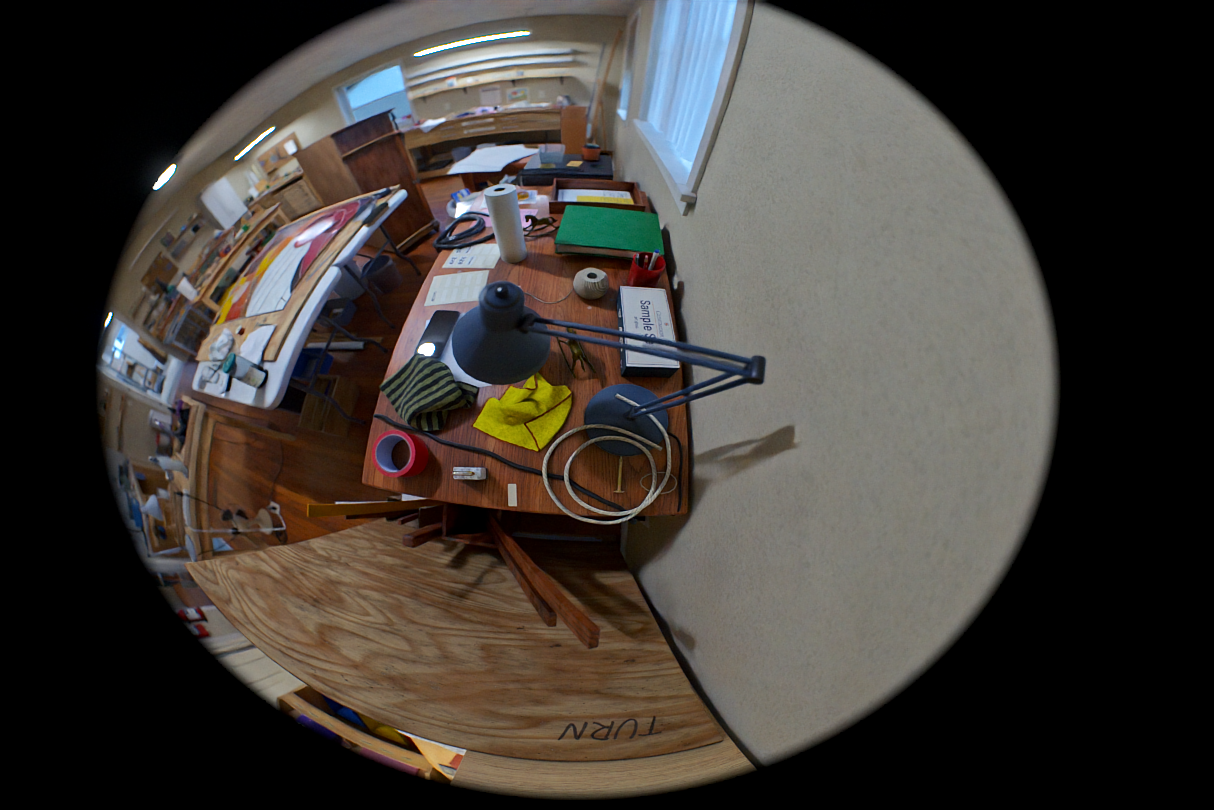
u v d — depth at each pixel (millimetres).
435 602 447
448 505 798
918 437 102
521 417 536
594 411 542
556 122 1840
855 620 80
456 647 292
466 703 140
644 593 660
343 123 1400
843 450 183
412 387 530
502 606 491
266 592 190
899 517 99
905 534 86
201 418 505
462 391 558
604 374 593
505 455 521
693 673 245
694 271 572
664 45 344
